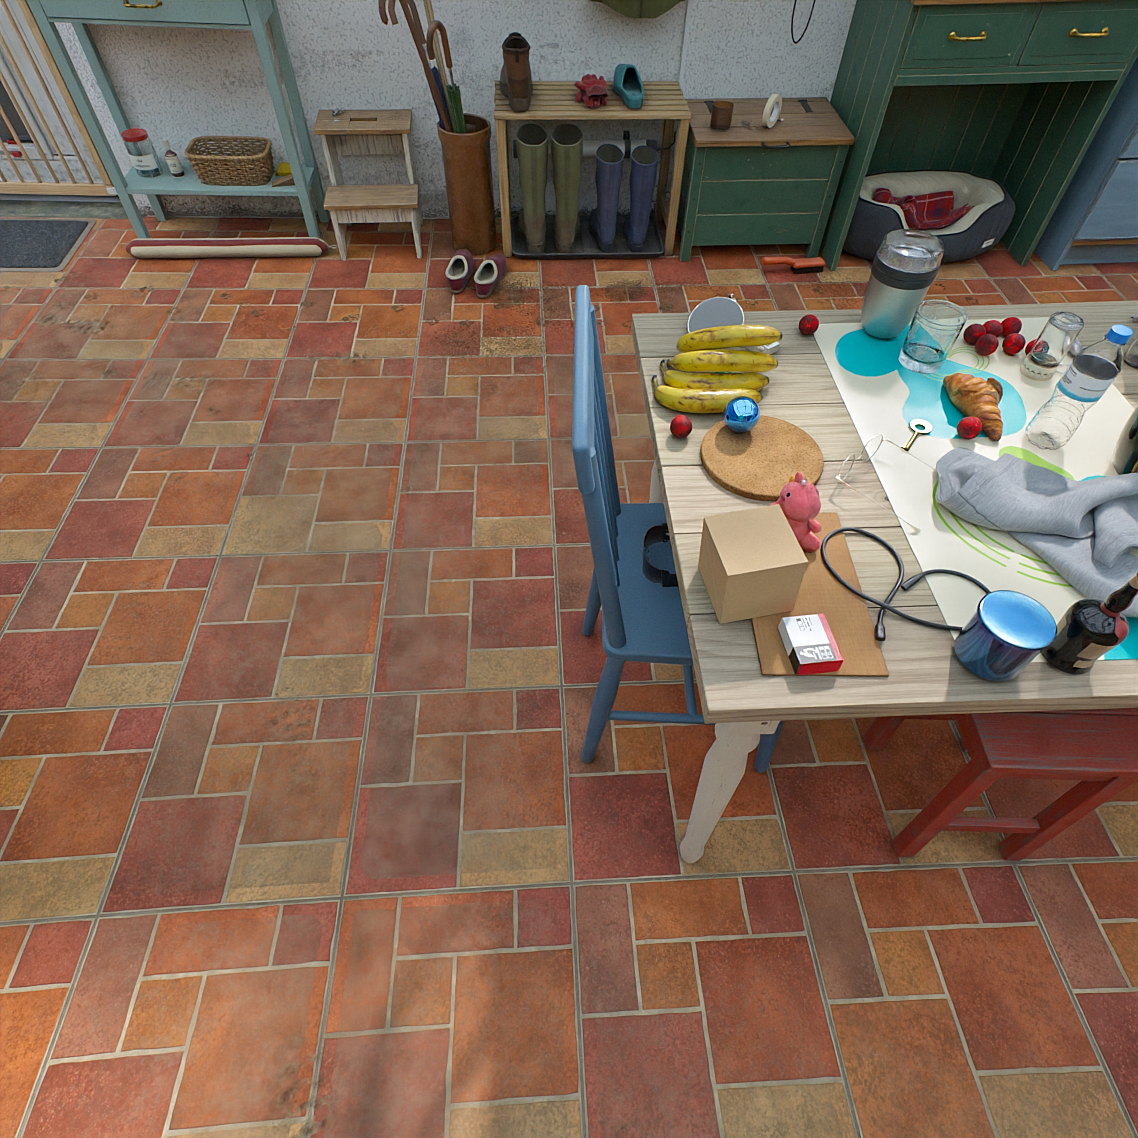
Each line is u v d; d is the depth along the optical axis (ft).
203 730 5.512
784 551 2.969
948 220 9.894
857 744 5.547
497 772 5.342
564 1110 4.121
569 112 8.797
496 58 9.262
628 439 7.707
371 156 10.025
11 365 8.240
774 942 4.674
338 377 8.272
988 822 4.659
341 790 5.237
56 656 5.896
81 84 8.618
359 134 9.699
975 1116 4.161
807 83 9.688
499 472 7.348
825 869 4.970
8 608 6.181
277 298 9.247
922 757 5.494
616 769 5.379
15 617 6.125
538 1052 4.284
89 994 4.441
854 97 9.130
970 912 4.821
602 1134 4.061
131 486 7.107
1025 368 4.311
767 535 3.028
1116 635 2.841
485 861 4.945
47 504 6.933
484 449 7.560
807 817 5.184
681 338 4.187
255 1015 4.378
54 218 10.328
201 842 4.997
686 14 8.999
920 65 8.182
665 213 10.115
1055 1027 4.438
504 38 9.113
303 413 7.856
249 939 4.629
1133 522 3.446
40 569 6.446
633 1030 4.360
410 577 6.472
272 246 9.722
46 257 9.637
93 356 8.387
